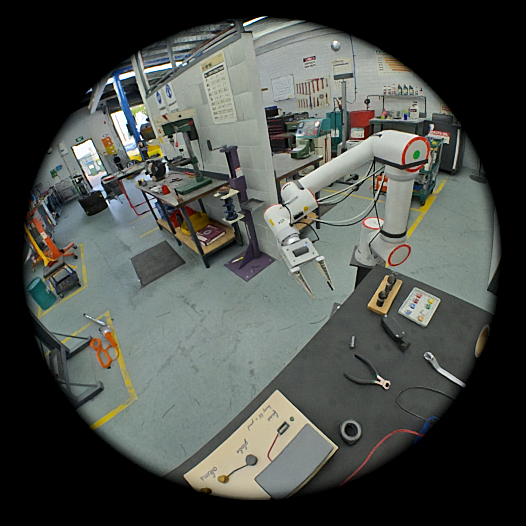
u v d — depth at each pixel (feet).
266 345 5.243
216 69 4.923
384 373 1.663
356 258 3.655
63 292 8.792
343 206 10.197
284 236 2.302
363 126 14.468
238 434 1.466
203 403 4.363
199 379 4.820
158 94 7.878
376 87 13.708
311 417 1.524
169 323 6.352
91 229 14.760
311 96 17.798
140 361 5.430
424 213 8.529
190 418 4.139
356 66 13.731
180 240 9.319
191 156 7.002
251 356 5.081
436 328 1.850
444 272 5.882
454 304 1.992
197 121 6.918
